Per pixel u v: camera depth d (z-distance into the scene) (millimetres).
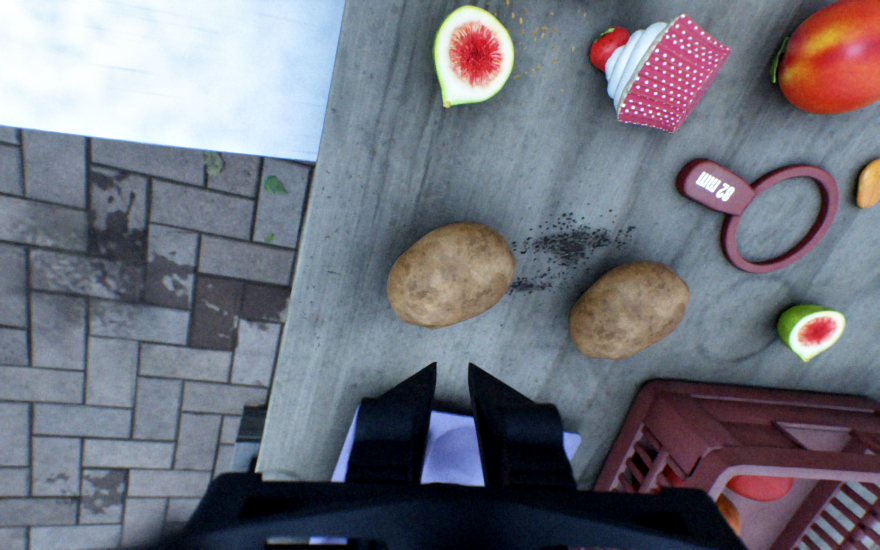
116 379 1305
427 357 449
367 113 345
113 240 1148
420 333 436
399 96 344
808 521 632
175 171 1103
